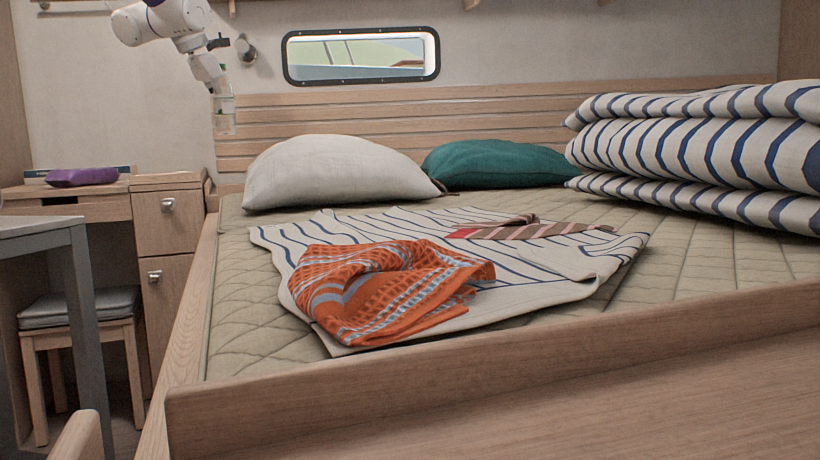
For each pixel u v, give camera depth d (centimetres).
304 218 109.5
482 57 208.8
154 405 46.4
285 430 30.2
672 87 212.3
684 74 212.4
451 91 209.5
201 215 173.5
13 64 197.7
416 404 32.7
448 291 45.9
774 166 66.1
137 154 209.5
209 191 182.4
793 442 28.0
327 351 39.9
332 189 118.3
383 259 47.2
